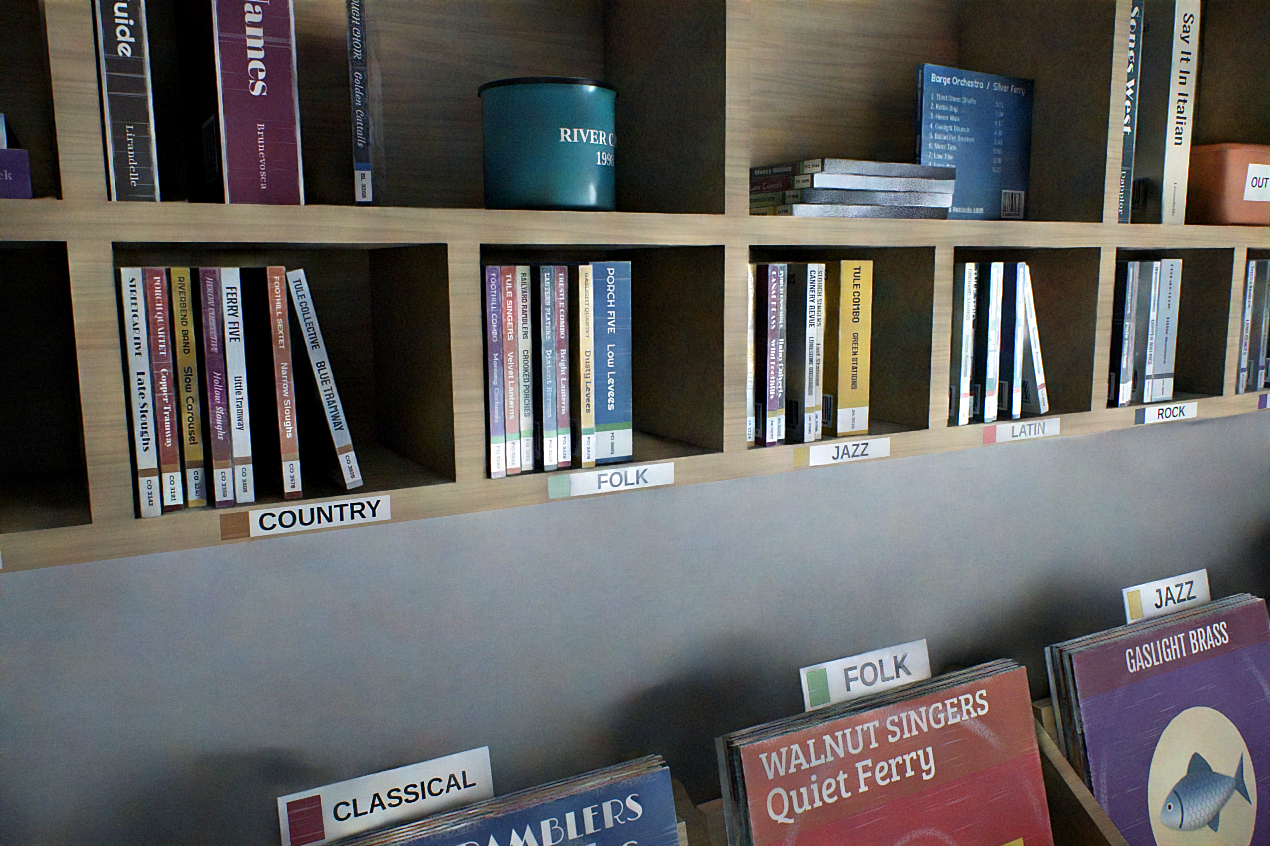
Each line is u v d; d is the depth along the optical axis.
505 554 0.807
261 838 0.741
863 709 0.838
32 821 0.666
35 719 0.659
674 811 0.741
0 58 0.599
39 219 0.479
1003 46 0.916
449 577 0.786
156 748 0.698
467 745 0.812
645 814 0.730
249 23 0.520
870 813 0.823
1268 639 1.101
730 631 0.927
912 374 0.789
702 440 0.709
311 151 0.690
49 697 0.661
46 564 0.499
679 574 0.891
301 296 0.550
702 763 0.931
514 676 0.825
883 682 0.876
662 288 0.739
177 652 0.696
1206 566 1.283
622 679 0.876
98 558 0.510
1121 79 0.834
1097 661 0.971
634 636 0.877
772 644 0.953
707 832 0.784
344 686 0.757
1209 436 1.250
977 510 1.065
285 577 0.725
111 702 0.680
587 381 0.627
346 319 0.716
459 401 0.592
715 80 0.661
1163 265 0.903
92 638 0.669
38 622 0.652
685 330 0.717
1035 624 1.135
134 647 0.682
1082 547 1.158
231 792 0.726
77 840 0.681
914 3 0.928
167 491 0.524
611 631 0.864
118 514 0.512
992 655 1.107
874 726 0.836
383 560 0.759
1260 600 1.103
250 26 0.520
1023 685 0.921
